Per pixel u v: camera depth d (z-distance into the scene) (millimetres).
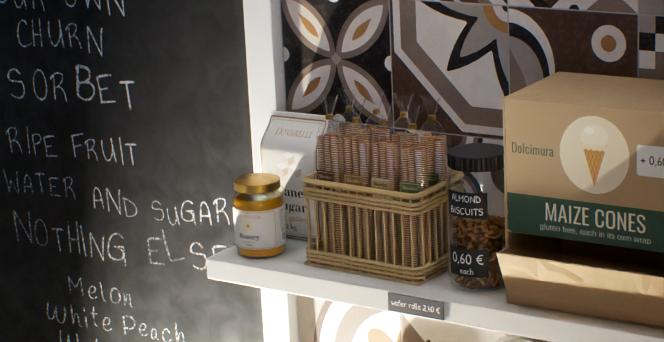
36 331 3451
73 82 3210
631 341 2413
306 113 2876
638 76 2560
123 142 3178
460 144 2770
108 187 3231
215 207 3092
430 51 2756
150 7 3054
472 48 2710
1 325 3507
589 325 2446
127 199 3211
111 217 3247
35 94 3275
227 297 3133
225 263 2808
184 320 3210
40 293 3415
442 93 2764
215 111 3032
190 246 3151
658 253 2598
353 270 2714
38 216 3360
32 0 3214
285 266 2768
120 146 3185
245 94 2983
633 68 2561
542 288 2492
